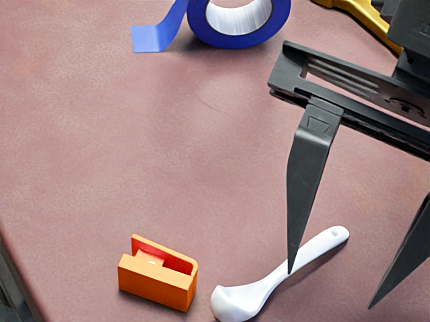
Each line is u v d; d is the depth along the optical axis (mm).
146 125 666
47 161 636
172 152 651
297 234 447
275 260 595
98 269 579
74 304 560
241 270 587
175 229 605
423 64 422
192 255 592
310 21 761
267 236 607
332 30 755
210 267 587
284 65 452
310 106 446
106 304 562
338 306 574
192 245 598
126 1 760
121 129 662
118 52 717
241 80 706
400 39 359
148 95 687
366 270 594
